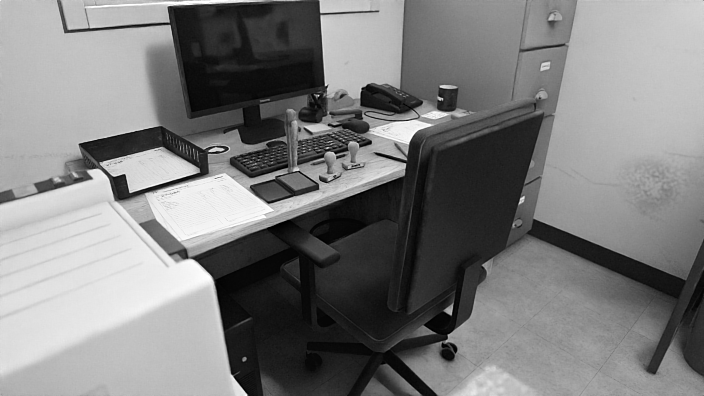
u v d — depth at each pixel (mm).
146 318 374
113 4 1251
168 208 1027
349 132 1473
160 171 1213
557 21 1729
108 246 517
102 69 1273
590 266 2082
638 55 1711
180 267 422
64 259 491
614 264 2035
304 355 1579
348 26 1822
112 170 1218
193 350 421
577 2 1823
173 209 1022
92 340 345
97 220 572
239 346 1240
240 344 1238
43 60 1166
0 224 540
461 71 1860
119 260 491
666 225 1816
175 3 1332
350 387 1455
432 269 937
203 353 431
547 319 1753
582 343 1632
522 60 1648
